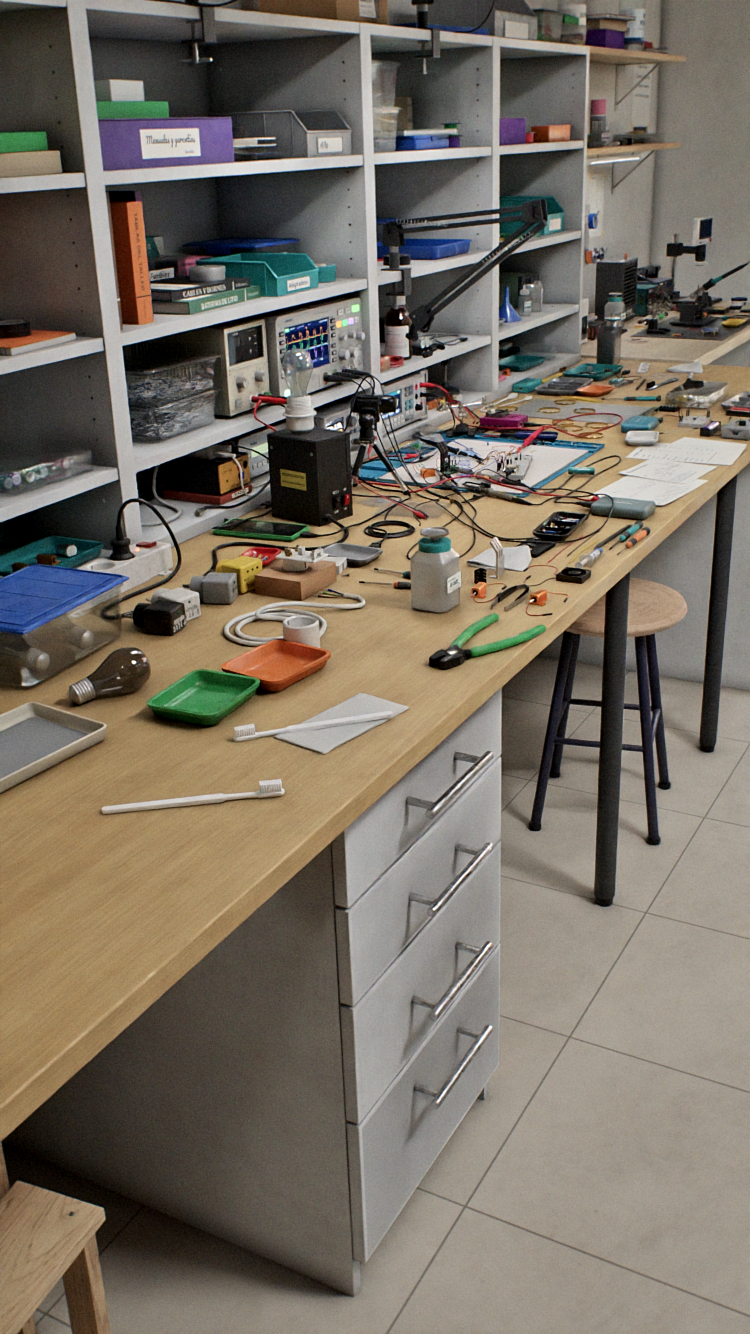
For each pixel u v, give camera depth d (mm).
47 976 1036
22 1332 1564
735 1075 1993
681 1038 2077
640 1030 2099
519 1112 1933
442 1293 1637
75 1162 1833
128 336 1938
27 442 2036
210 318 2109
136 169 1899
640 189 4984
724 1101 1941
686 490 2333
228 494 2266
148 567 1952
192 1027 1598
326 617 1782
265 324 2313
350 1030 1467
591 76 4361
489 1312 1609
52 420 1994
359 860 1405
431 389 3008
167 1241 1728
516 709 3268
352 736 1424
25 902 1138
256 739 1430
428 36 2587
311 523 2203
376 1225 1615
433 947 1633
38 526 2090
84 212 1825
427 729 1440
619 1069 2014
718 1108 1928
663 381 3320
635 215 4982
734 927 2358
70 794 1323
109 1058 1705
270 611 1799
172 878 1167
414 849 1531
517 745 3078
